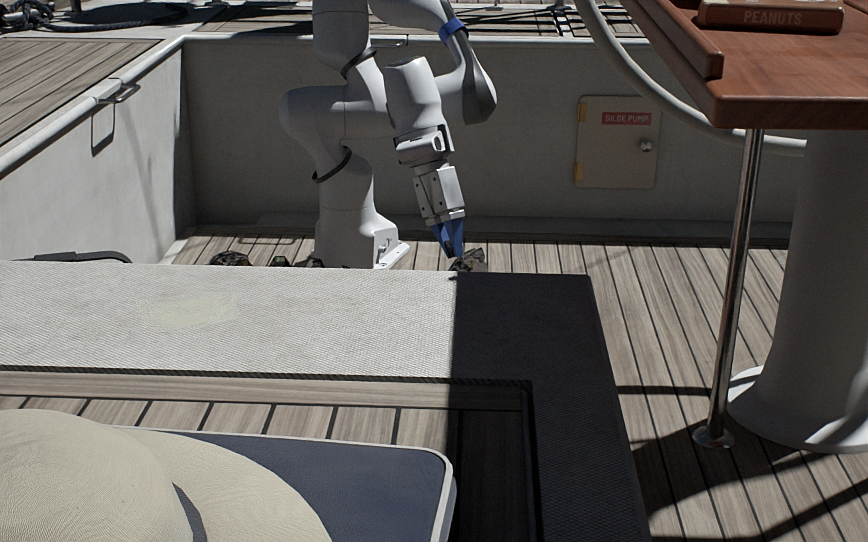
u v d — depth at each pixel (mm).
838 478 1503
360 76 2049
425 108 1740
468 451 792
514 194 2491
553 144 2437
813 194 1507
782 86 657
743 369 1805
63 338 963
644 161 2432
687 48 735
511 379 895
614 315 2002
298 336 969
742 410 1648
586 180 2458
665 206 2483
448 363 921
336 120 2053
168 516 527
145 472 539
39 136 1604
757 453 1562
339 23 2039
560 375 902
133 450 553
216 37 2370
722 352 1530
